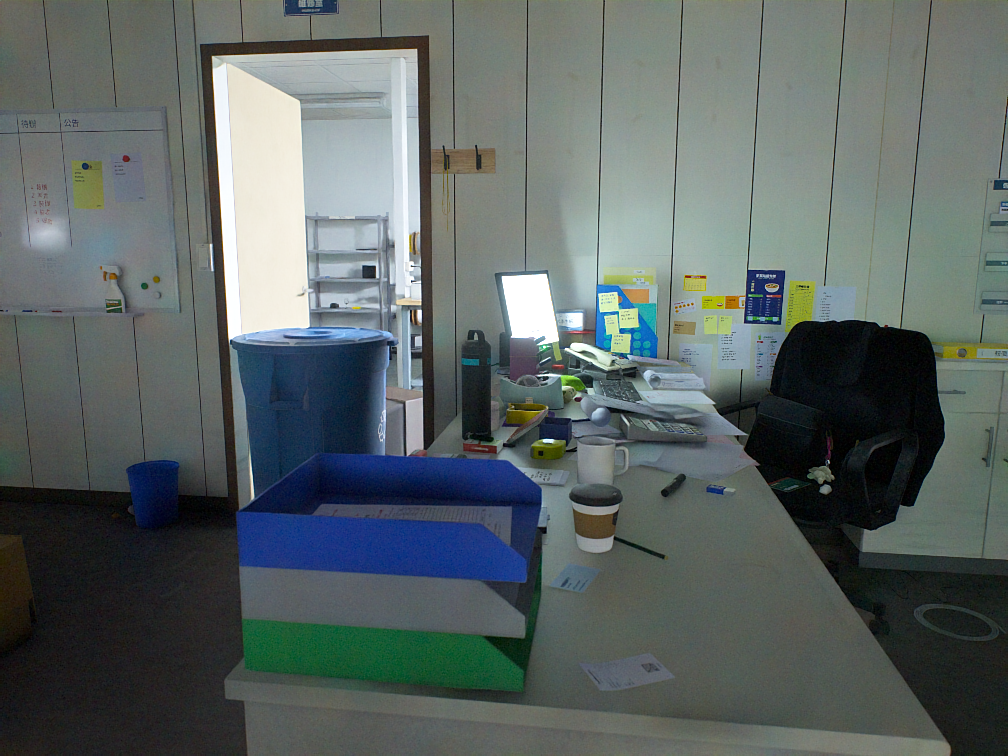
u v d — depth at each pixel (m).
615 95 2.979
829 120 2.887
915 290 2.947
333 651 0.868
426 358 3.261
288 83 6.661
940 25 2.780
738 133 2.939
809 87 2.877
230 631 2.438
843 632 0.985
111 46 3.230
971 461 2.768
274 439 3.089
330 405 3.067
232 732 1.930
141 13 3.186
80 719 1.981
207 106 3.207
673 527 1.356
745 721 0.799
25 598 2.343
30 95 3.316
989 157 2.832
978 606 2.620
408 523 0.829
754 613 1.036
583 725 0.821
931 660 2.275
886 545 2.862
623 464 1.746
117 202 3.331
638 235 3.057
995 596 2.696
